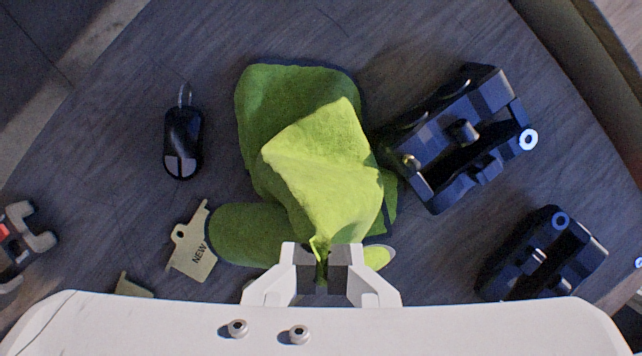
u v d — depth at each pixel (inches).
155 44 11.97
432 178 12.33
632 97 11.55
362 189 9.34
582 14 10.67
